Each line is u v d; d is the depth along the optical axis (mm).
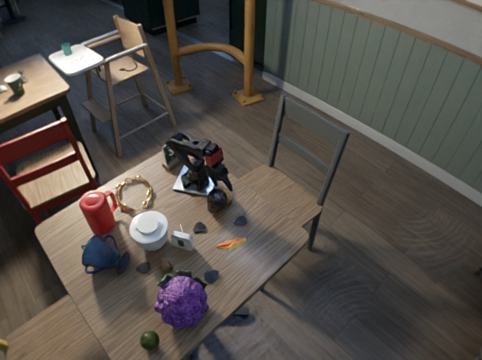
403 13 1846
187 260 977
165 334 820
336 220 1995
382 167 2325
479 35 1569
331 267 1771
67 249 995
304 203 1509
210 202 1039
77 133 1935
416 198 2116
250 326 1548
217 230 1054
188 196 1154
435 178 2249
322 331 1525
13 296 1614
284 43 2739
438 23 1715
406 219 1994
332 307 1610
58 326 1095
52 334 1072
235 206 1123
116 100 2945
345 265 1778
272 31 2768
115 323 836
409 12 1814
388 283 1693
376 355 1432
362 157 2399
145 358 775
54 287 1666
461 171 2069
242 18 3165
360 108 2489
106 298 885
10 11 4715
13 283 1668
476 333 1467
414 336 1484
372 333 1508
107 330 821
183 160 1049
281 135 1519
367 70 2265
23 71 1729
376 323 1542
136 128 2399
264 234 1043
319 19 2342
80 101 2951
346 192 2156
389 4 1883
